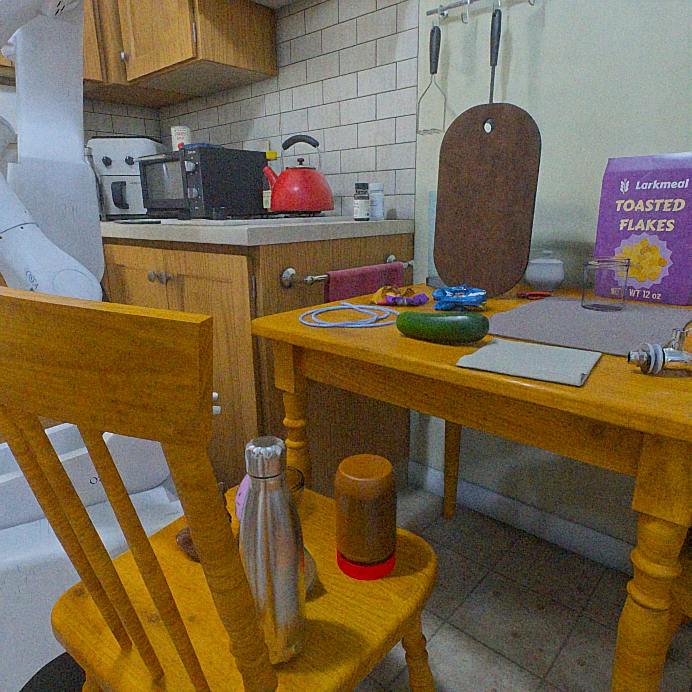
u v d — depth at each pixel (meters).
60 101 0.870
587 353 0.674
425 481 1.711
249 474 0.509
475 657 1.078
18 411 0.388
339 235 1.298
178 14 1.588
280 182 1.495
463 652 1.091
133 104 2.252
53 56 0.837
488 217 1.068
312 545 0.753
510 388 0.596
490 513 1.560
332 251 1.294
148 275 1.386
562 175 1.231
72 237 0.884
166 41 1.669
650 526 0.561
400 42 1.449
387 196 1.588
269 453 0.499
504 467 1.507
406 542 0.756
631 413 0.511
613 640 1.115
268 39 1.748
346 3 1.544
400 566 0.706
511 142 1.008
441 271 1.157
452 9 1.330
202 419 0.324
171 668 0.555
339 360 0.861
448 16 1.341
